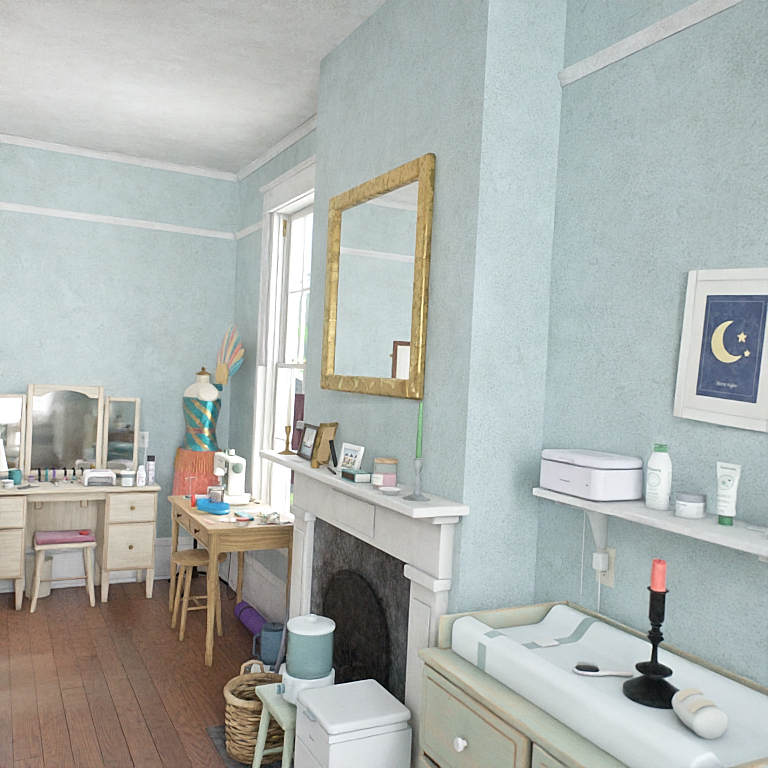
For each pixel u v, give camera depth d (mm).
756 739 1548
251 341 5369
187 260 5622
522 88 2390
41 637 4342
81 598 5068
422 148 2657
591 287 2307
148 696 3646
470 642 1984
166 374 5585
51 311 5214
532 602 2492
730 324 1846
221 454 4841
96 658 4075
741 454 1828
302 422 3810
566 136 2436
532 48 2401
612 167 2247
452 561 2392
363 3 2983
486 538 2397
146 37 3403
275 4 3029
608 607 2199
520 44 2379
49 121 4700
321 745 2295
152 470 5168
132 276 5448
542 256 2454
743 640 1808
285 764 2606
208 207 5678
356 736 2280
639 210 2146
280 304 5064
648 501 1922
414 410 2642
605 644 1999
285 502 4832
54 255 5209
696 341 1934
